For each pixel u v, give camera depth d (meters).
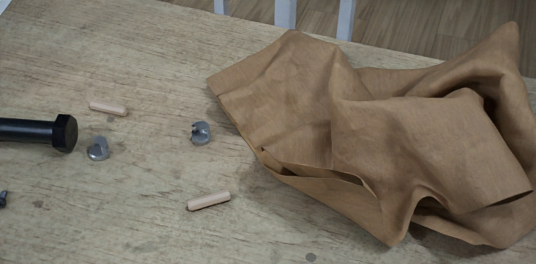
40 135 0.488
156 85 0.553
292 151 0.463
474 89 0.509
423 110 0.427
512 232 0.445
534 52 1.799
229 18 0.621
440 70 0.518
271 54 0.540
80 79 0.558
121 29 0.607
